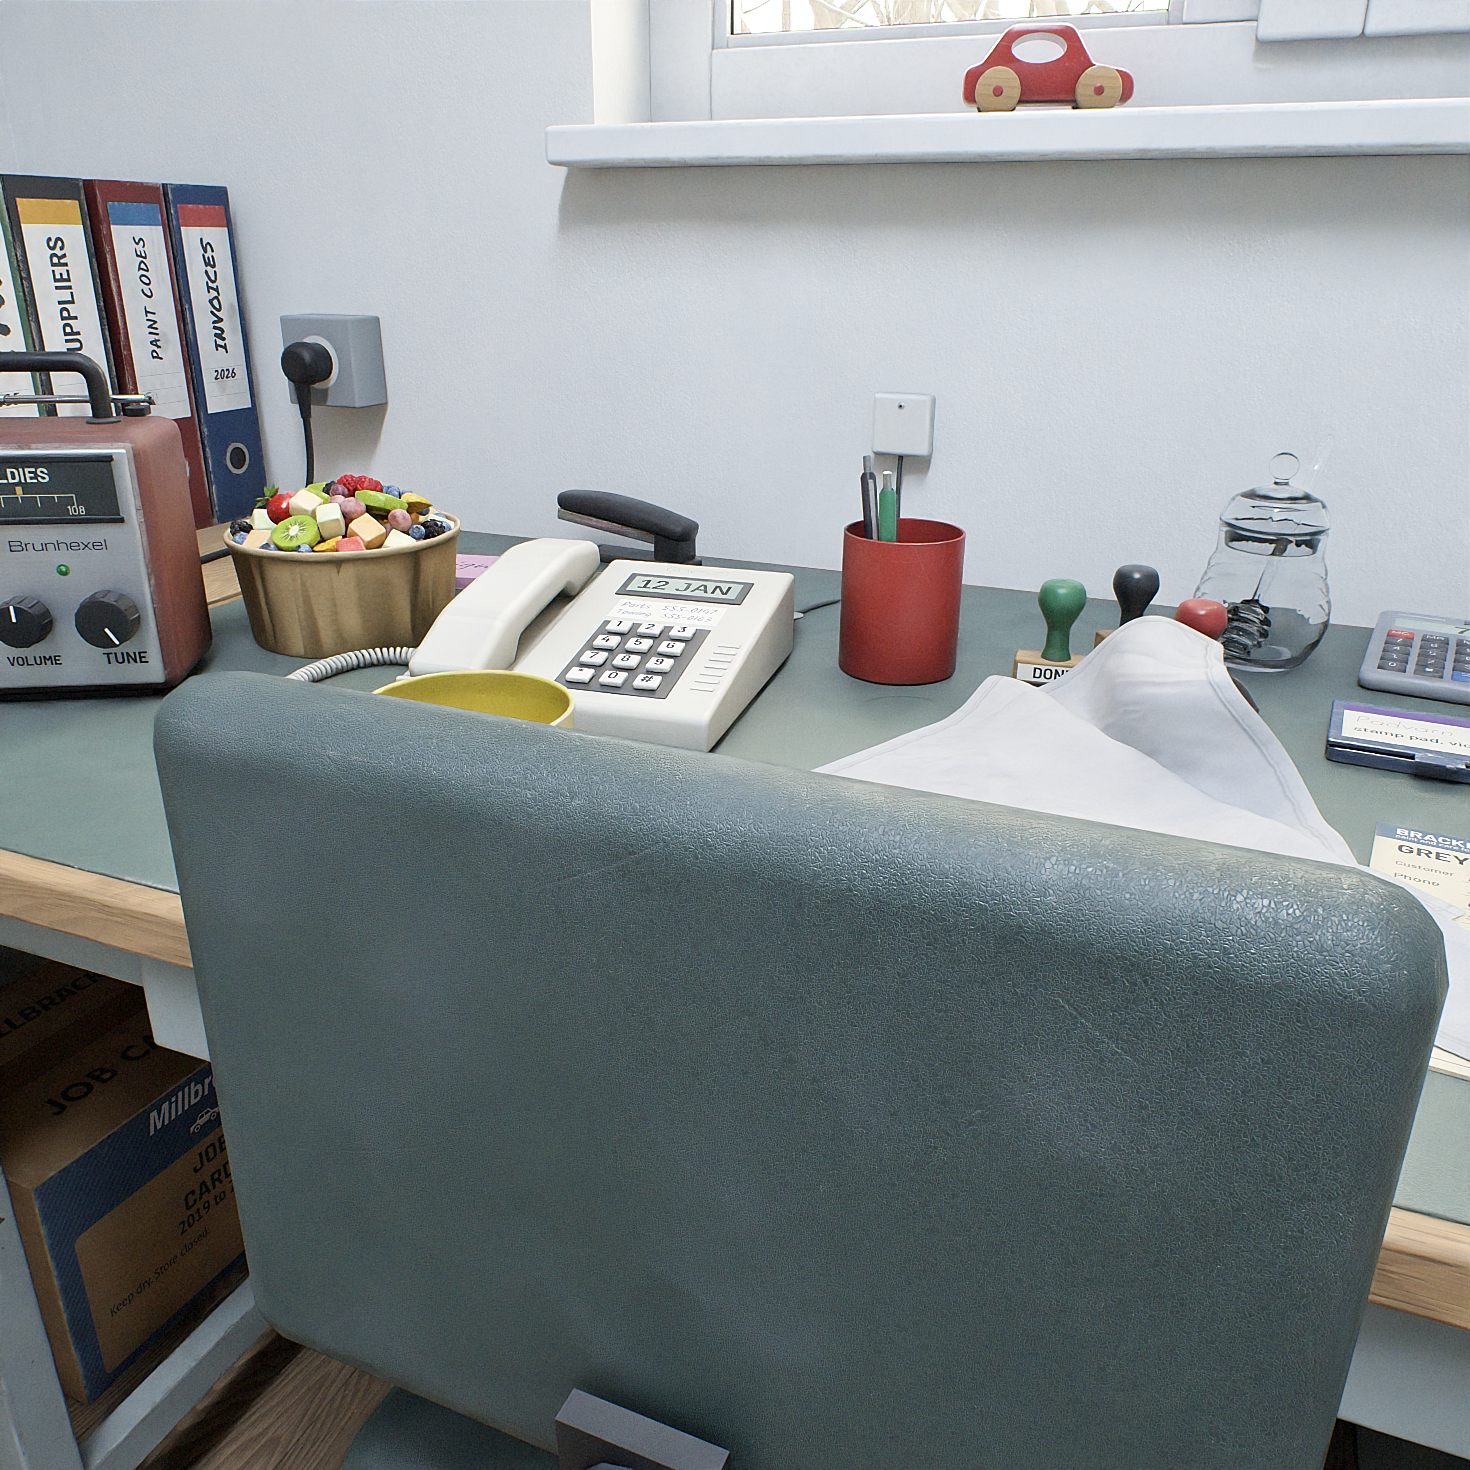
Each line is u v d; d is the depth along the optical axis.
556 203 1.091
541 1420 0.425
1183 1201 0.293
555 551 0.819
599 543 1.140
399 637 0.860
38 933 0.642
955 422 1.021
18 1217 1.066
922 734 0.722
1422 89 0.911
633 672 0.723
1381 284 0.873
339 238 1.188
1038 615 0.962
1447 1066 0.432
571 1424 0.390
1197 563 0.985
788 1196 0.344
